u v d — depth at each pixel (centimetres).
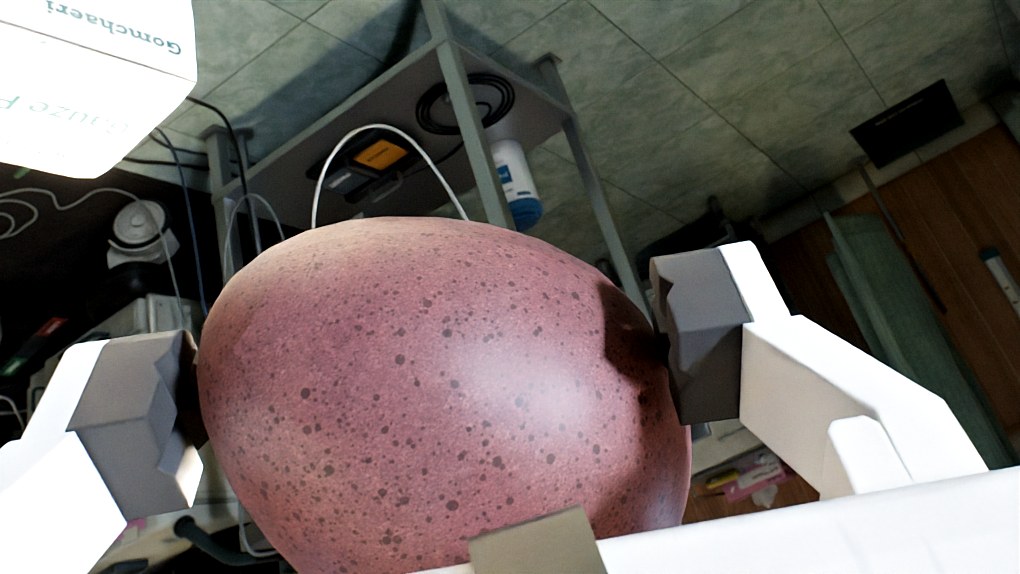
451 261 11.4
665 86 224.8
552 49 195.1
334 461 10.1
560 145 232.7
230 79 168.8
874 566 7.0
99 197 185.5
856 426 9.1
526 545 7.4
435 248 11.6
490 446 10.3
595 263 312.9
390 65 181.1
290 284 10.8
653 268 12.0
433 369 10.3
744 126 259.3
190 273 188.2
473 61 160.5
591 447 10.8
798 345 10.3
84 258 202.9
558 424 10.6
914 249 299.6
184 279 185.8
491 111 175.6
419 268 11.1
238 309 10.9
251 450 10.4
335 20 164.6
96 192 183.7
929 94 283.1
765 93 246.1
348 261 11.1
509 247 12.2
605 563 7.3
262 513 10.7
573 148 185.2
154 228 185.8
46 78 33.6
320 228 12.1
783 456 11.1
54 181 176.3
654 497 11.5
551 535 7.5
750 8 207.4
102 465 10.5
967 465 8.6
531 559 7.3
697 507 309.7
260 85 173.1
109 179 181.5
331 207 187.4
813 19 221.0
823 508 7.6
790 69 239.1
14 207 179.0
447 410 10.2
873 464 8.7
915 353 223.0
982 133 300.2
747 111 251.8
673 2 195.2
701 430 155.0
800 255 319.4
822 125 277.1
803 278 316.1
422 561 10.2
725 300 11.1
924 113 295.1
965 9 243.2
